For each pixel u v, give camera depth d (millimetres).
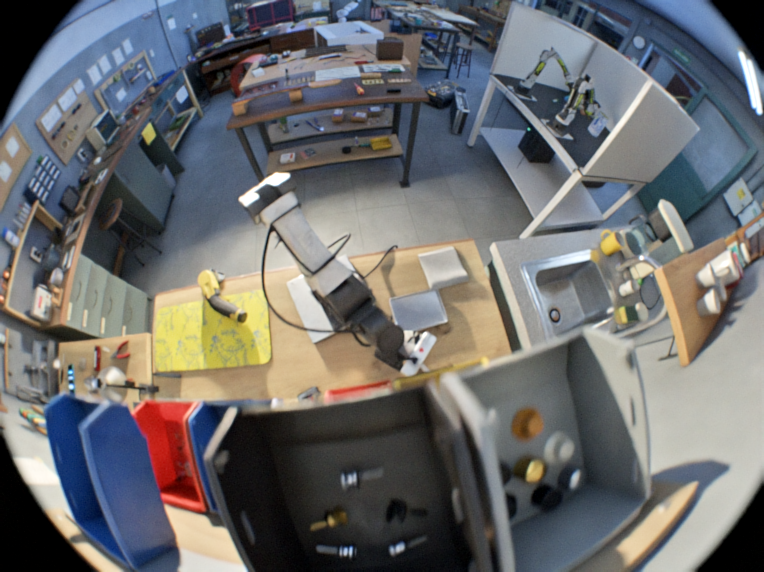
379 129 2126
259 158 2104
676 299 265
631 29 1222
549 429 141
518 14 1020
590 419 129
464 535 77
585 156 1211
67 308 575
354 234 1827
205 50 2175
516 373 150
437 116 2523
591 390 131
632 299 781
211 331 666
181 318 668
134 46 902
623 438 95
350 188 1995
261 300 720
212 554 81
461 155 2265
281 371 651
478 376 145
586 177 1174
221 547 96
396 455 133
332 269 431
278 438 128
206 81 2427
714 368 144
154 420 213
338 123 2075
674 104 532
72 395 79
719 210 1221
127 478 70
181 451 220
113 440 76
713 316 262
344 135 2272
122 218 1378
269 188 422
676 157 1624
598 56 1181
